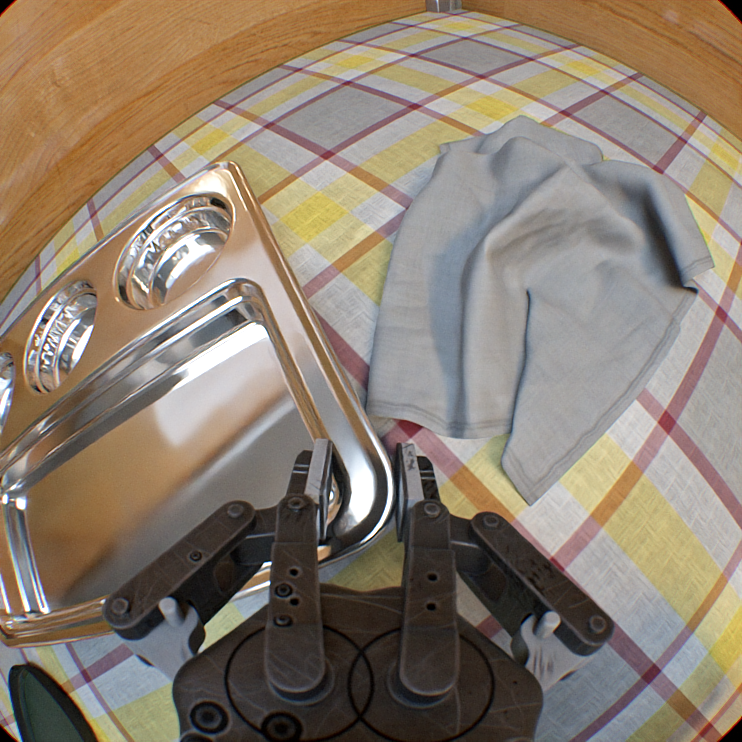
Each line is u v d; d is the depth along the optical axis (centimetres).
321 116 29.3
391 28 37.9
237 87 36.4
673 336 15.5
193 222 24.8
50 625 13.2
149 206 23.5
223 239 24.8
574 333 17.2
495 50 31.6
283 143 28.4
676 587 12.1
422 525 10.6
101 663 14.8
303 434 18.5
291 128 29.3
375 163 25.2
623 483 14.9
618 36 26.1
